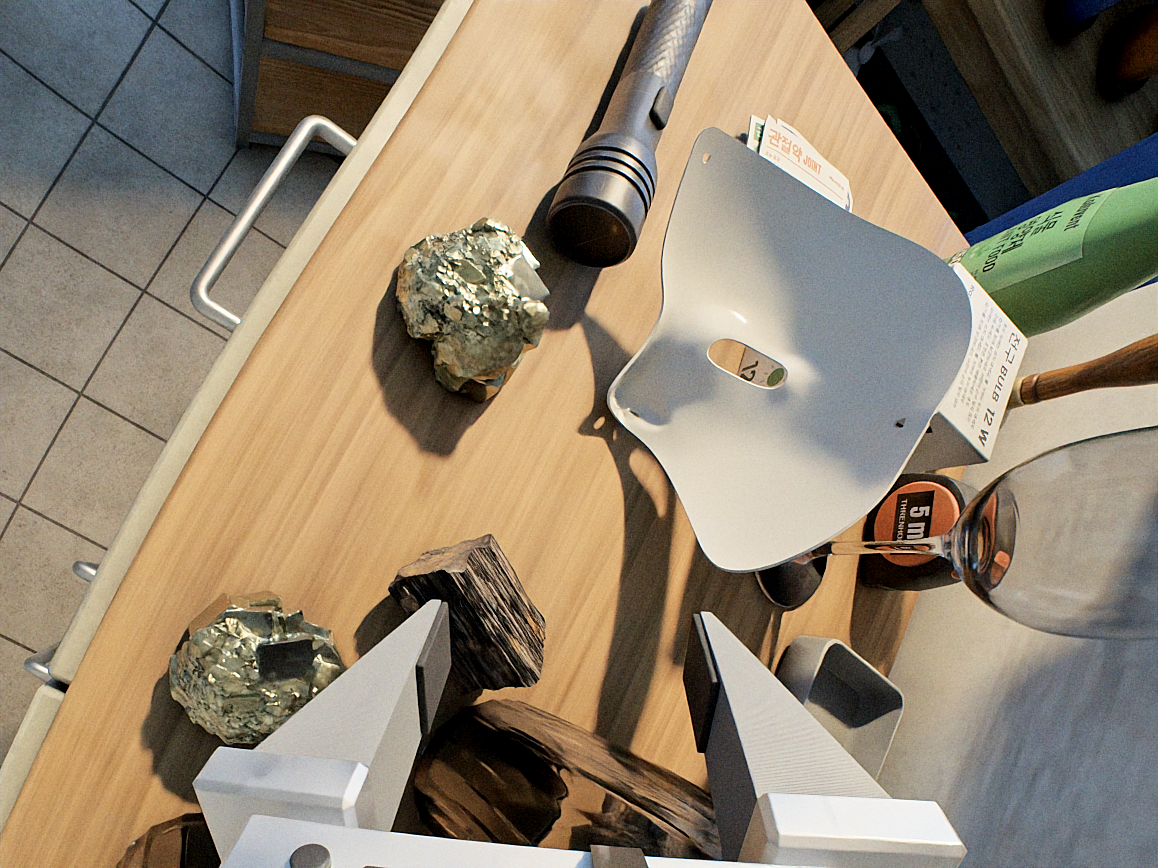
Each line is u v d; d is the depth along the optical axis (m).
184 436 0.260
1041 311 0.333
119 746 0.253
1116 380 0.298
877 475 0.241
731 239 0.270
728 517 0.286
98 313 0.952
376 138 0.272
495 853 0.093
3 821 0.249
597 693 0.329
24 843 0.243
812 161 0.330
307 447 0.267
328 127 0.322
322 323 0.263
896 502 0.370
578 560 0.317
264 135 0.965
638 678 0.338
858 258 0.250
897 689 0.377
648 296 0.318
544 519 0.309
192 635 0.229
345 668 0.240
